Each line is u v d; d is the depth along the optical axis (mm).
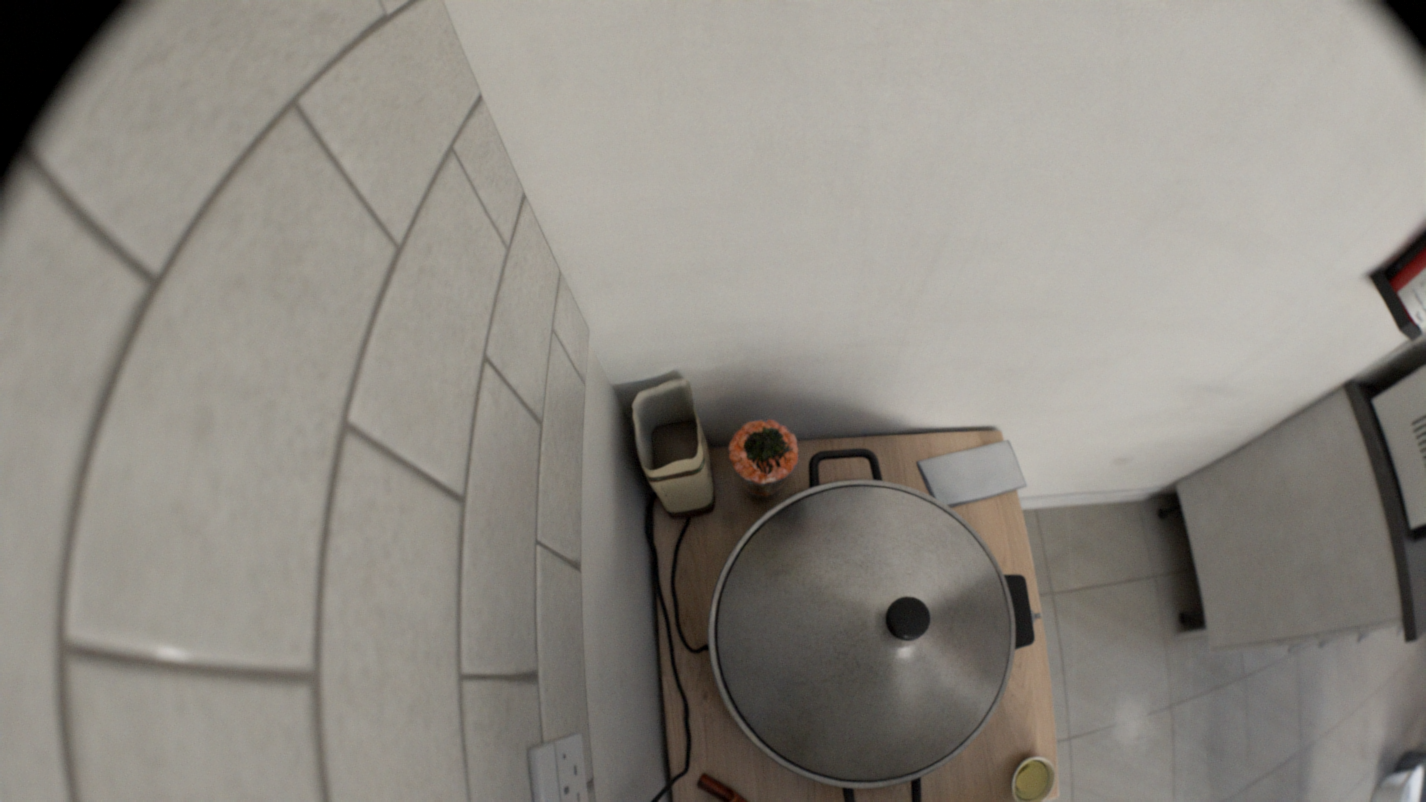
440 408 228
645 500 821
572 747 345
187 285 68
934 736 589
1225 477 1044
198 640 81
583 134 279
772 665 600
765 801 697
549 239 378
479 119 225
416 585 201
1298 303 393
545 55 205
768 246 424
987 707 623
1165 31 140
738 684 631
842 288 490
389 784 156
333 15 71
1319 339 455
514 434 323
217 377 88
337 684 141
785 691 592
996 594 649
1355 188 163
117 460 54
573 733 365
